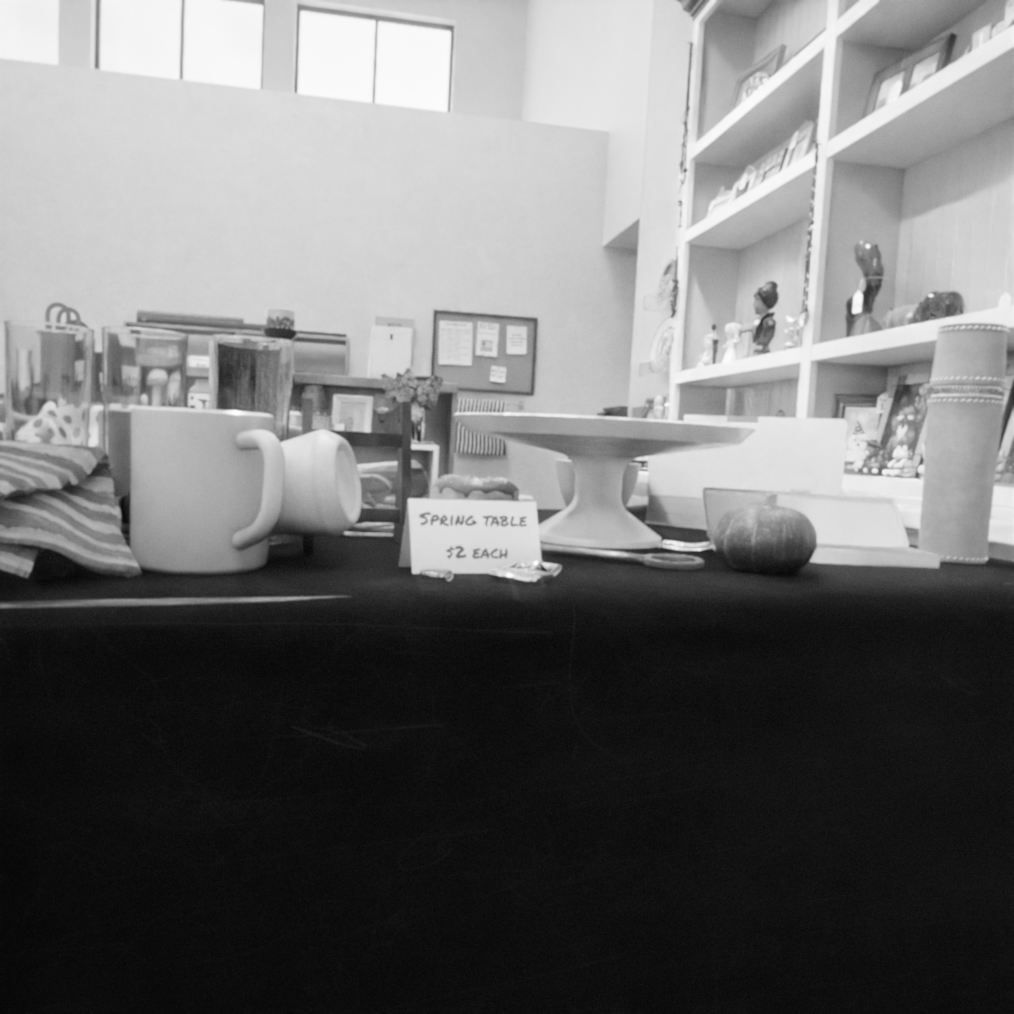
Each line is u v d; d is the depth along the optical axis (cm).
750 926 57.4
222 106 534.7
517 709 49.3
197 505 49.0
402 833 47.4
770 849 57.5
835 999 61.0
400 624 46.5
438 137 558.8
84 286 529.4
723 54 275.4
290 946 45.5
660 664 52.7
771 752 56.8
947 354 76.7
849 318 191.2
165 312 523.0
